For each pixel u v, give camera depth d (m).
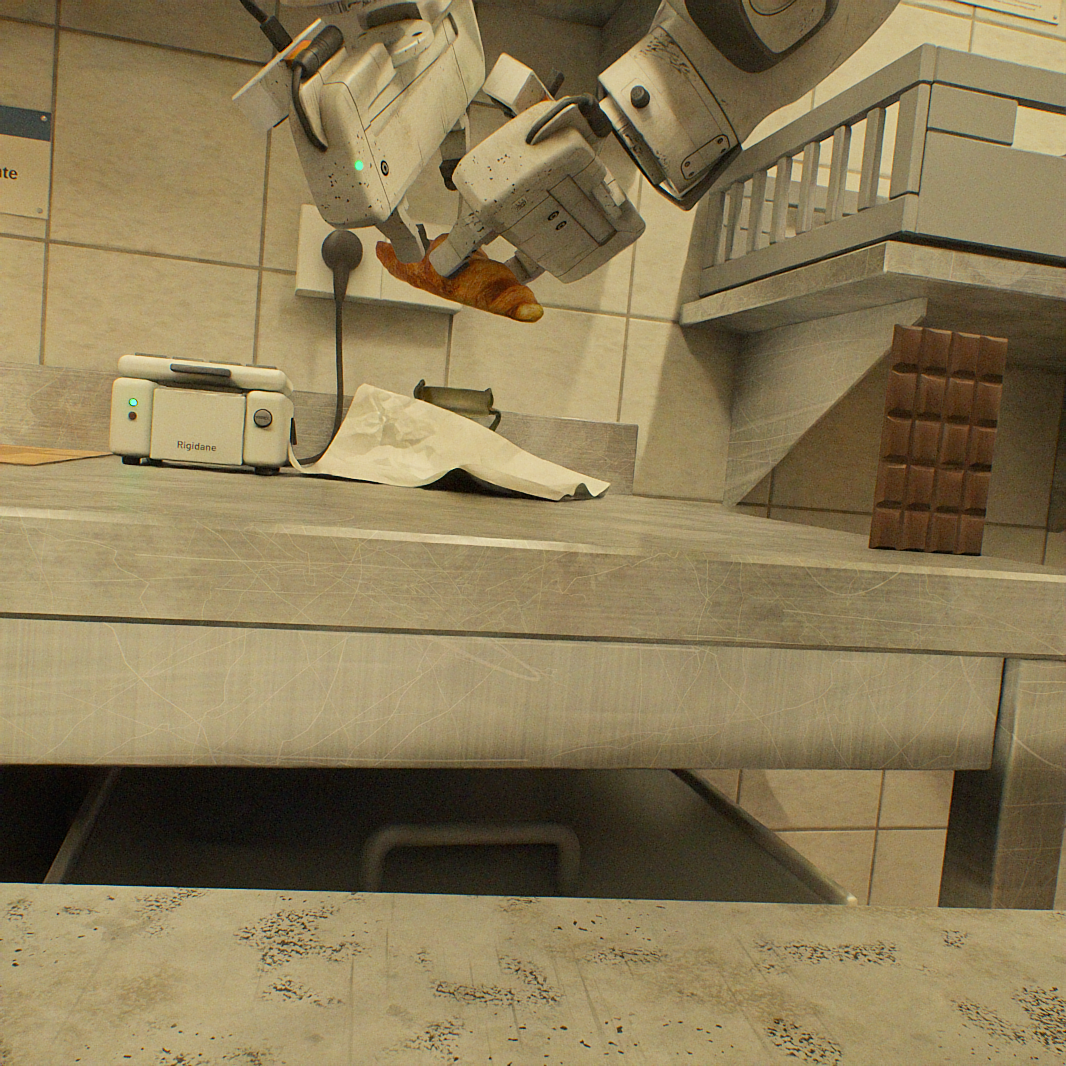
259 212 1.019
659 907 0.342
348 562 0.381
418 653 0.412
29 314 0.975
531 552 0.399
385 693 0.410
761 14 0.526
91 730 0.383
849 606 0.439
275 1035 0.250
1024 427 1.277
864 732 0.470
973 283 0.780
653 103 0.592
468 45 0.646
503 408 1.103
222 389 0.774
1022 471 1.283
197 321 1.014
